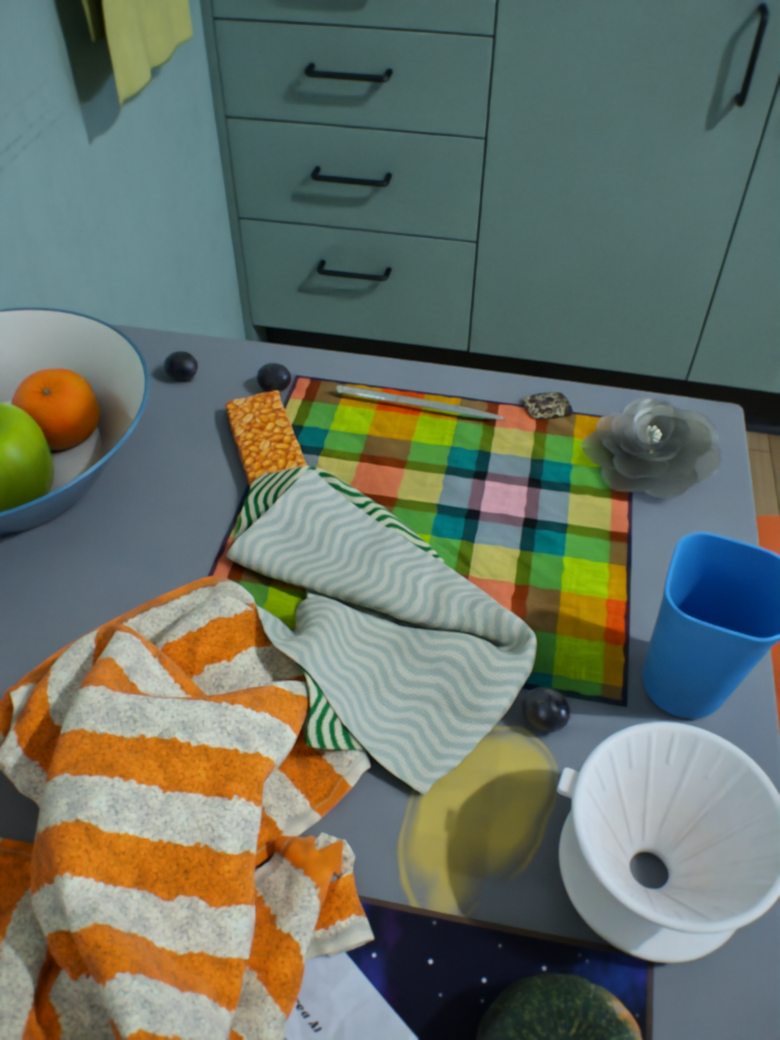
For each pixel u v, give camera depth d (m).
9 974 0.374
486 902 0.426
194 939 0.374
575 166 1.390
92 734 0.403
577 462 0.640
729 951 0.409
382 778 0.471
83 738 0.402
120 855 0.375
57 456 0.635
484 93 1.334
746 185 1.364
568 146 1.368
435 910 0.423
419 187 1.473
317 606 0.509
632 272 1.508
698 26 1.200
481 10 1.245
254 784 0.402
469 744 0.474
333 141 1.442
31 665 0.519
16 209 0.947
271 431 0.640
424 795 0.464
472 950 0.408
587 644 0.530
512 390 0.699
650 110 1.300
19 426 0.564
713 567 0.473
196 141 1.394
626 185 1.395
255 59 1.365
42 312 0.668
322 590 0.541
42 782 0.446
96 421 0.639
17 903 0.412
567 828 0.432
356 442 0.654
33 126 0.950
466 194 1.465
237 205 1.569
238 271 1.676
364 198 1.509
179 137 1.329
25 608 0.548
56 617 0.544
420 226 1.527
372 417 0.674
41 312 0.669
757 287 1.477
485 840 0.447
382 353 1.852
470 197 1.467
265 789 0.455
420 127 1.395
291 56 1.350
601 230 1.462
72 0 0.979
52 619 0.543
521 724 0.494
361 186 1.493
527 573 0.568
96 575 0.567
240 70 1.383
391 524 0.575
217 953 0.378
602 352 1.643
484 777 0.472
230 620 0.492
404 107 1.376
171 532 0.593
